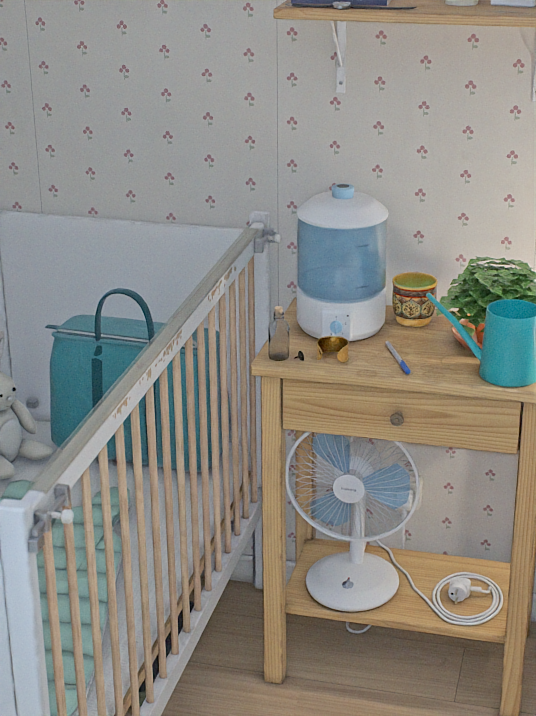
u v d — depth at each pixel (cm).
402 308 263.9
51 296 295.1
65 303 295.0
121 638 228.2
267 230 273.4
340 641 294.0
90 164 283.7
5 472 275.6
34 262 292.8
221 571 269.2
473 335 260.4
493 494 291.3
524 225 265.6
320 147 269.6
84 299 293.4
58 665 186.5
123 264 287.5
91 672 215.5
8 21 275.4
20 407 284.7
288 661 287.6
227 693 277.9
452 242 270.7
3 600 173.0
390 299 279.0
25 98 281.3
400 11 237.6
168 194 282.0
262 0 260.7
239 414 295.3
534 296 250.7
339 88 263.4
